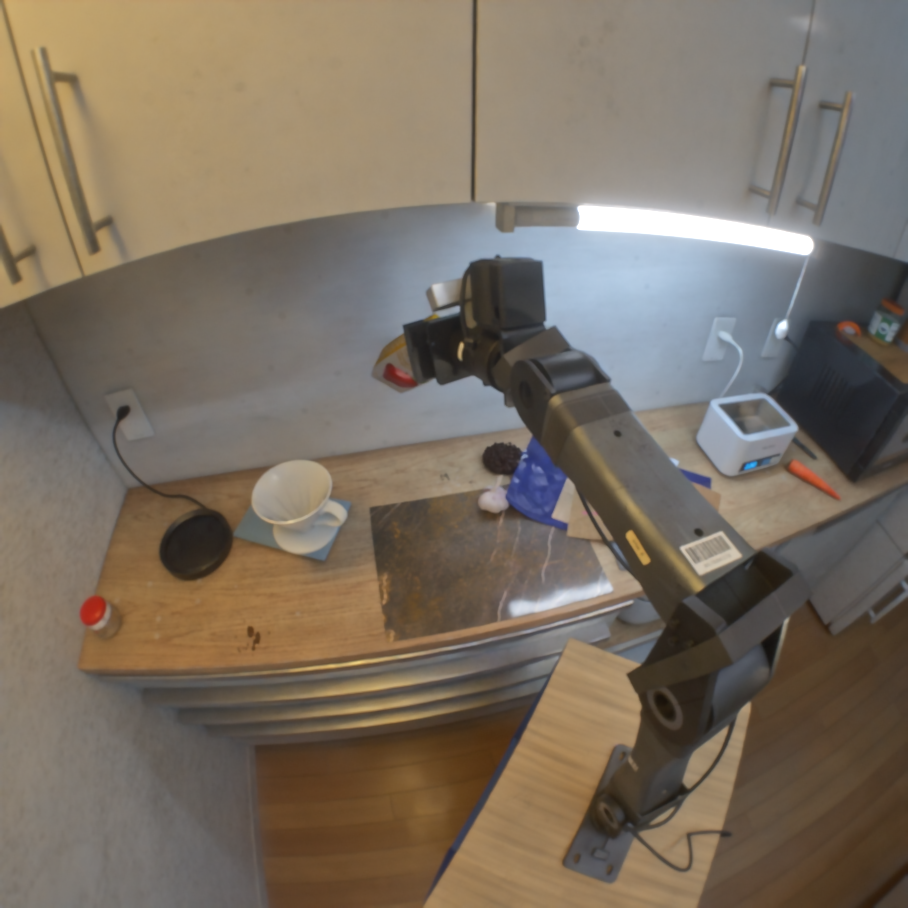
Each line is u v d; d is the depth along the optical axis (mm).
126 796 511
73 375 623
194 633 608
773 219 406
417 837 982
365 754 1177
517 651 796
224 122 250
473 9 240
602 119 312
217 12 189
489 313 382
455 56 258
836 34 243
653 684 241
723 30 251
